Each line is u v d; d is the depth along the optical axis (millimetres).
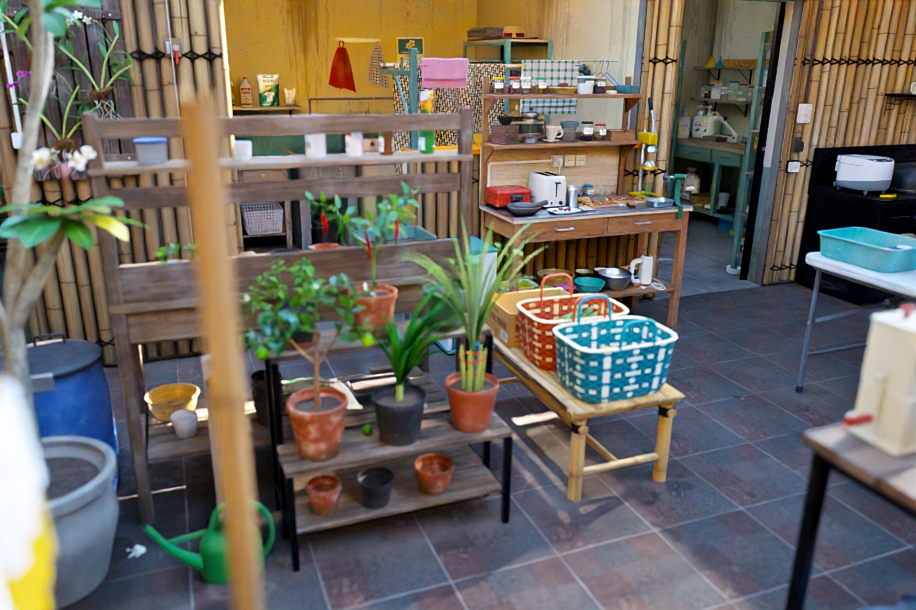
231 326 819
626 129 4603
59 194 3692
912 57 5463
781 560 2514
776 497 2880
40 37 1971
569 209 4257
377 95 6876
